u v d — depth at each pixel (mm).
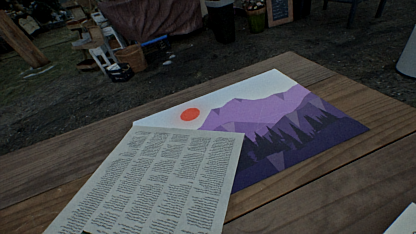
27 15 7037
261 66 504
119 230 247
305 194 234
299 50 2145
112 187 301
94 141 404
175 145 343
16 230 280
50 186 332
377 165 244
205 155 311
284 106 364
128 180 305
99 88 2473
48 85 2942
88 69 3155
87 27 2668
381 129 283
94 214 271
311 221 211
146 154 341
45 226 275
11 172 381
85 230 256
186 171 295
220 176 277
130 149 360
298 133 308
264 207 233
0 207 319
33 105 2475
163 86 2150
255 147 304
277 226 214
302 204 226
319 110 337
